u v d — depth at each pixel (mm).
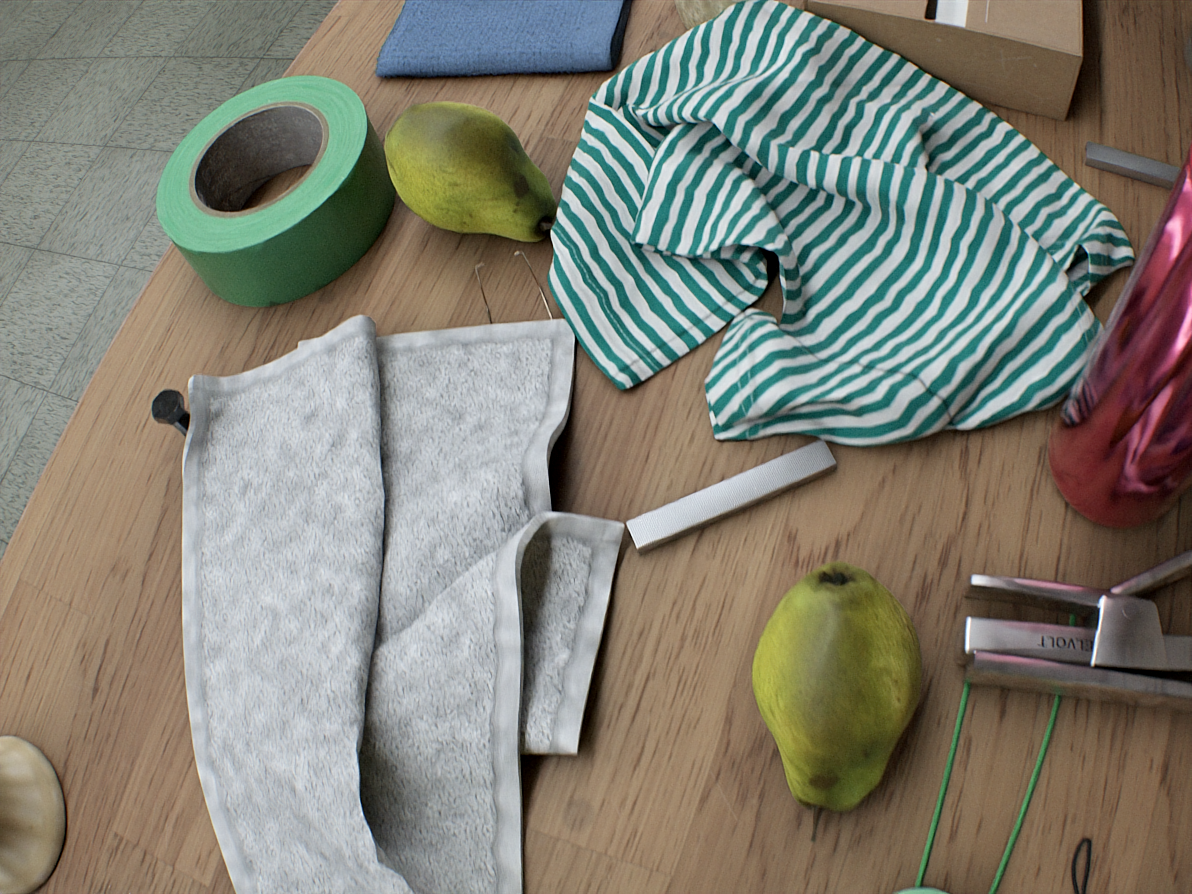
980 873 317
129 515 441
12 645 418
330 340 446
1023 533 375
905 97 469
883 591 315
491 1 560
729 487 396
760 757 352
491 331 451
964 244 413
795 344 413
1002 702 345
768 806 342
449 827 351
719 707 363
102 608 420
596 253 451
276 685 368
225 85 1991
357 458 416
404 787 356
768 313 437
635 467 414
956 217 413
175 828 366
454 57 536
